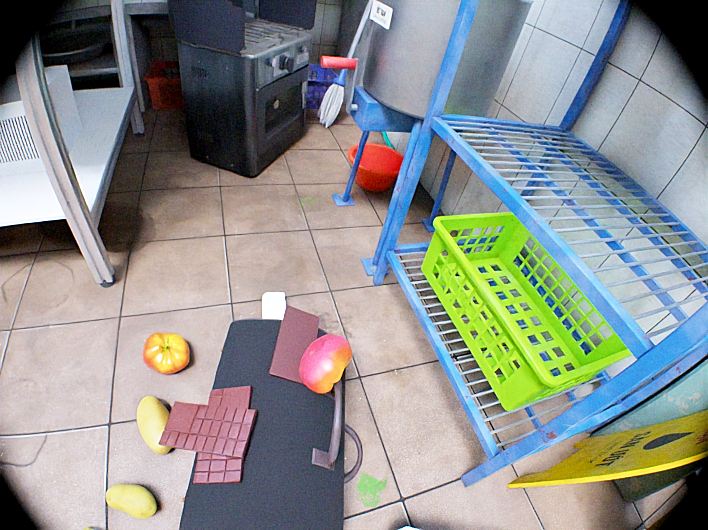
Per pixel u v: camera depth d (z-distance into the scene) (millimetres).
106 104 1223
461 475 776
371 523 681
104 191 939
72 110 993
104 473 646
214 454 529
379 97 887
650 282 484
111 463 662
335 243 1250
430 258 934
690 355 630
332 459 559
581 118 850
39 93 555
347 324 1015
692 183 619
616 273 818
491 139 1180
